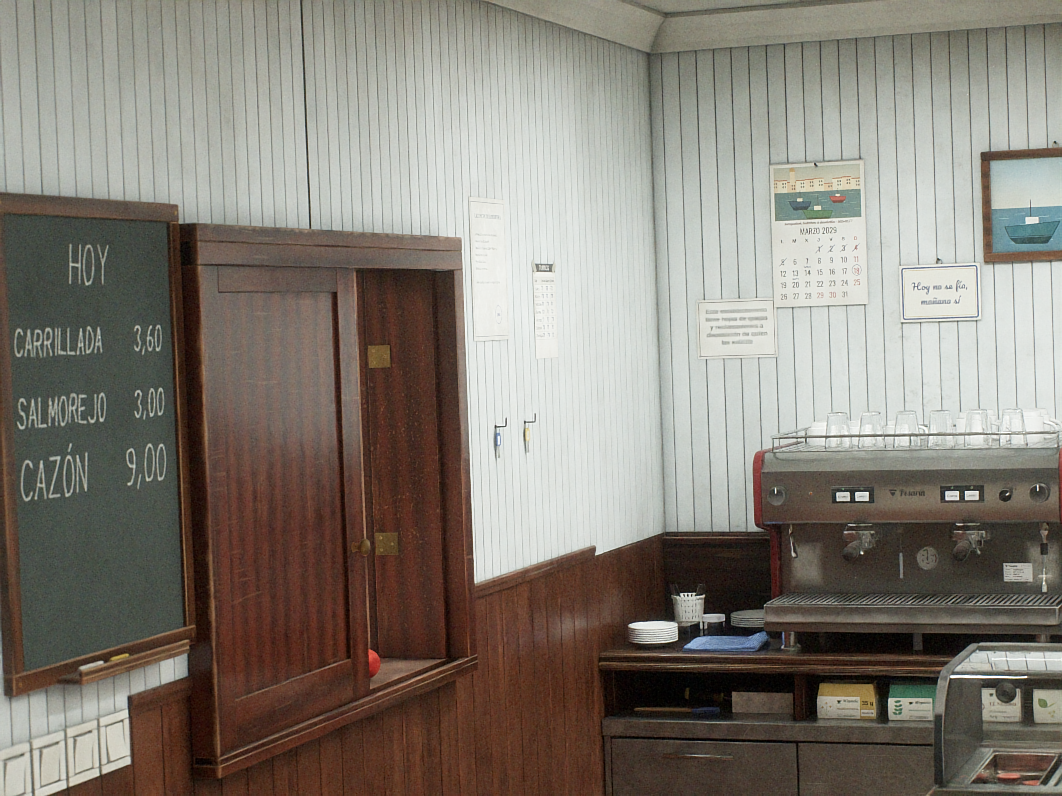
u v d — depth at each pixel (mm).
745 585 6026
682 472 6090
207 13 3799
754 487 5501
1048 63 5730
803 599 5519
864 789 5385
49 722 3306
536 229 5245
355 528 4218
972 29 5788
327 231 4095
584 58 5587
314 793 4107
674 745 5534
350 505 4201
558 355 5365
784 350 5984
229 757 3708
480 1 4951
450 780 4697
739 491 6041
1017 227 5768
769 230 5983
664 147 6070
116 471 3475
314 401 4086
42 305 3294
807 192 5941
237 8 3899
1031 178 5751
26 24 3291
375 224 4410
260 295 3900
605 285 5699
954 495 5342
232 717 3757
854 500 5425
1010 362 5794
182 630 3636
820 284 5939
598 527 5606
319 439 4102
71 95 3404
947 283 5828
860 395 5924
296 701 3977
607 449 5683
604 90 5727
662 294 6086
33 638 3253
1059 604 5436
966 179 5810
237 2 3899
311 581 4059
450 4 4791
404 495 4689
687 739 5537
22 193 3241
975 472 5329
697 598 5927
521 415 5127
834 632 5800
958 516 5347
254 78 3951
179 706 3659
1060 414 5758
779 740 5989
